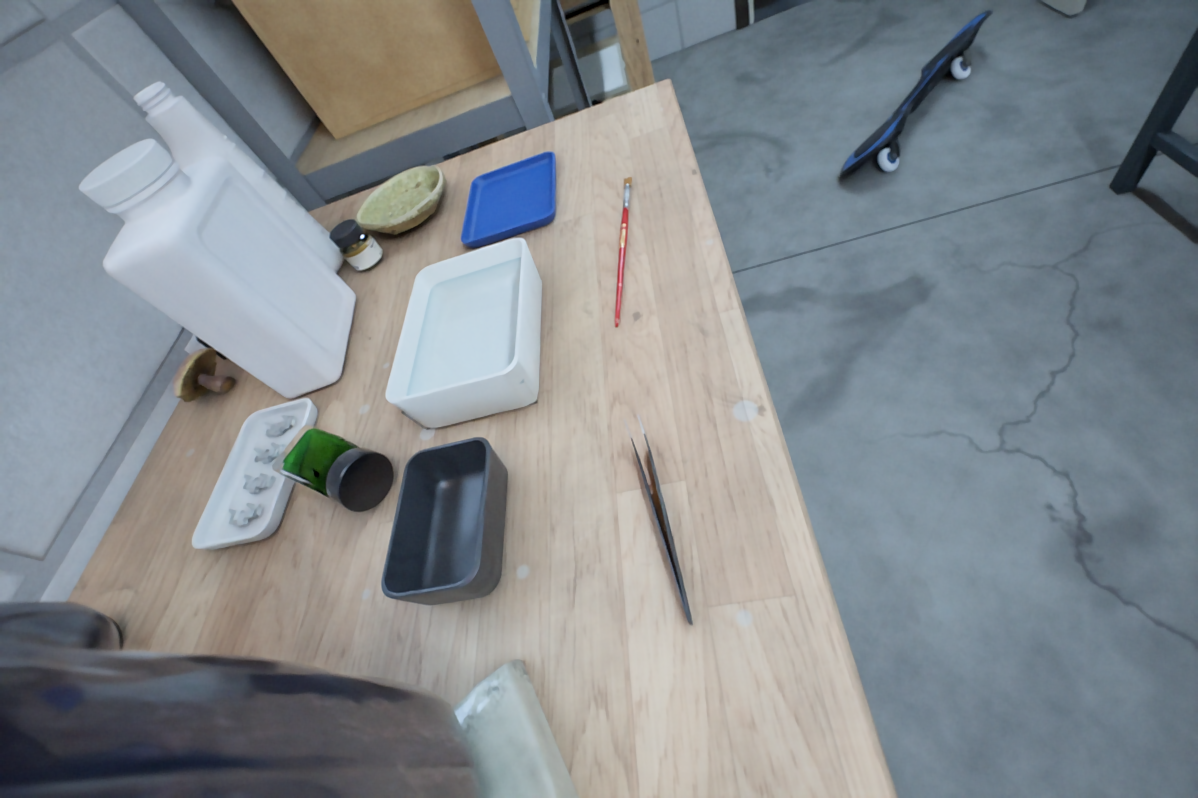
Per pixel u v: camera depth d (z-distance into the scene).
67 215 0.446
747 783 0.200
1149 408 1.016
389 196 0.581
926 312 1.298
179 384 0.440
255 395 0.462
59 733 0.085
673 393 0.318
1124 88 1.519
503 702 0.227
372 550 0.322
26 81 0.439
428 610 0.286
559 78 2.201
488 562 0.264
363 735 0.144
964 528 0.998
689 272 0.376
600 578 0.265
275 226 0.414
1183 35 1.567
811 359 1.325
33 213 0.423
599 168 0.500
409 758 0.156
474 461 0.318
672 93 0.540
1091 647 0.843
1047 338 1.161
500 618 0.270
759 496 0.264
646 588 0.255
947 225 1.435
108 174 0.314
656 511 0.275
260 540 0.357
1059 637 0.862
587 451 0.313
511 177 0.540
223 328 0.367
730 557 0.251
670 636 0.239
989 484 1.028
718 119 2.126
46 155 0.441
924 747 0.837
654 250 0.403
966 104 1.698
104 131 0.492
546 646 0.254
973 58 1.825
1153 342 1.085
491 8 0.555
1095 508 0.950
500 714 0.225
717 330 0.336
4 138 0.415
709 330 0.338
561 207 0.481
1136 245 1.222
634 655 0.239
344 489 0.314
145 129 0.532
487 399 0.334
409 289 0.483
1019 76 1.694
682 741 0.214
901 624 0.942
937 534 1.007
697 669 0.228
